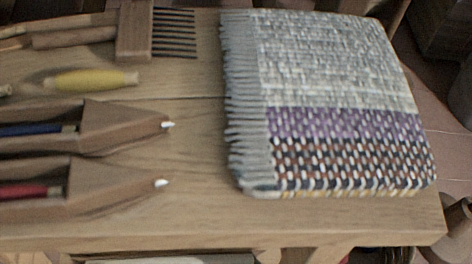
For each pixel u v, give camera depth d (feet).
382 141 1.080
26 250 1.050
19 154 1.009
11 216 0.935
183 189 1.018
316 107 1.115
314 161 1.012
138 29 1.151
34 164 0.939
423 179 0.962
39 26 1.247
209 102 1.115
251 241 1.032
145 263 2.114
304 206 1.003
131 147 1.056
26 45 1.204
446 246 2.624
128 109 0.988
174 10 1.234
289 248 1.626
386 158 0.980
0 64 1.189
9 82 1.158
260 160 0.970
